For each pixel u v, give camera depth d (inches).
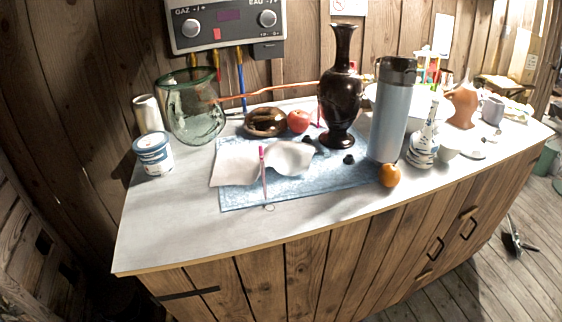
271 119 26.82
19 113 24.11
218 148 26.07
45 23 19.95
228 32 23.60
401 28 34.47
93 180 34.15
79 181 33.35
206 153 25.68
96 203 36.18
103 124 30.21
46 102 25.02
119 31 24.56
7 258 21.63
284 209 18.82
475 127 28.42
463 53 41.01
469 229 33.45
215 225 17.77
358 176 21.27
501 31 40.29
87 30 22.87
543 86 59.65
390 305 42.24
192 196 20.40
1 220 22.38
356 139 26.28
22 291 22.45
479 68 44.62
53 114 26.28
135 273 14.85
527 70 40.71
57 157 29.93
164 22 25.91
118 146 32.74
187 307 20.56
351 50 35.06
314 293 25.87
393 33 35.03
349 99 21.47
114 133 31.49
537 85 57.60
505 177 28.15
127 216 18.55
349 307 33.39
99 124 29.99
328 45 33.37
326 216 18.01
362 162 22.88
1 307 23.93
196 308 21.06
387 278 31.06
